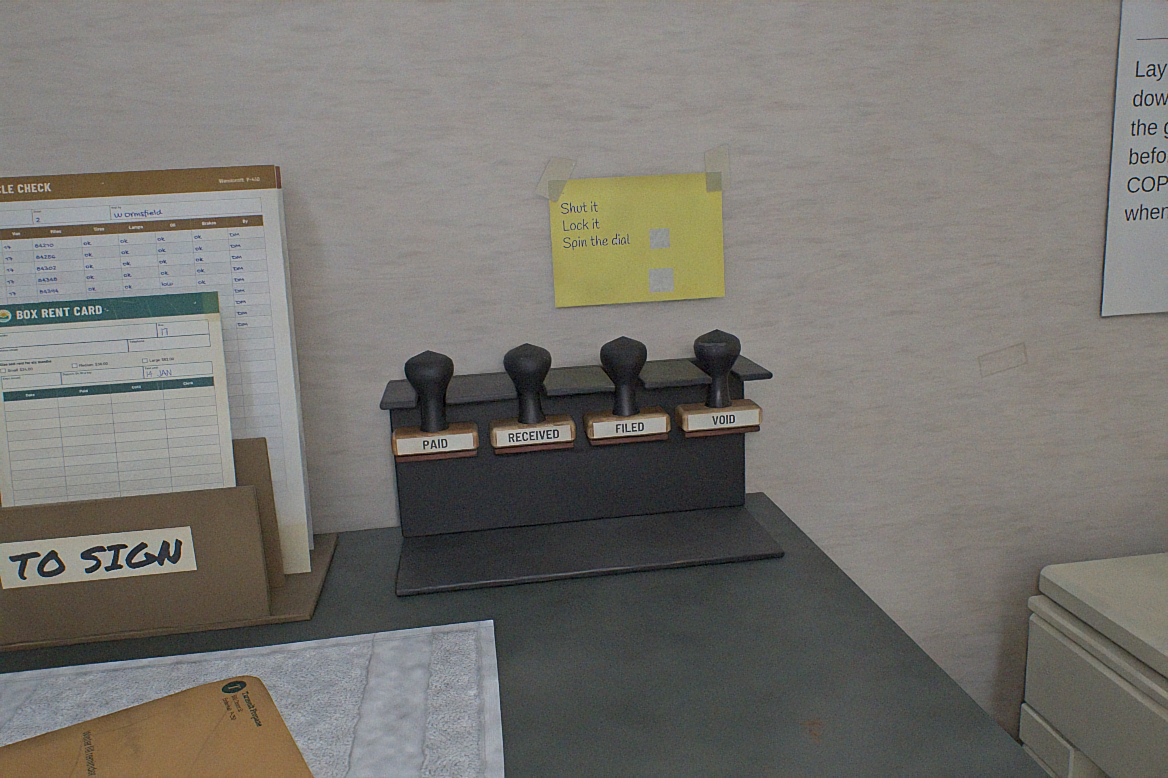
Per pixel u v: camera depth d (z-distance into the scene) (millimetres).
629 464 697
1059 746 746
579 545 656
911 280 785
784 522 696
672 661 504
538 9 698
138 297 578
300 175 701
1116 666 670
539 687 485
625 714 456
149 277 617
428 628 547
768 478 807
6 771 421
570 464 691
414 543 676
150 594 558
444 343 743
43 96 666
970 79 754
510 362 613
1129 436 846
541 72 708
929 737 425
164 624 563
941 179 769
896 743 422
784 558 631
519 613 570
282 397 630
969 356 808
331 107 693
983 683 883
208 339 584
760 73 731
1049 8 751
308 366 733
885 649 505
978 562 854
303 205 706
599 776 410
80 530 544
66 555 545
